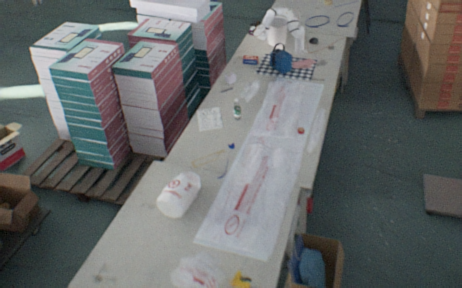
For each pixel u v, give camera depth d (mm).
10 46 6409
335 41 5072
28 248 3522
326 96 4129
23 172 4067
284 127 3720
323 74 4461
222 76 4427
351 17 5633
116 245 2745
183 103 4441
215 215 2926
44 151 4311
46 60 3945
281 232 2829
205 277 2529
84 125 3881
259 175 3217
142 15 4693
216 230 2821
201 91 5029
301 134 3647
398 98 5299
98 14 7369
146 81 3787
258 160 3329
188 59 4579
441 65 4591
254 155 3380
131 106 3985
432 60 4580
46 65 3979
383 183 4123
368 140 4644
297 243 3126
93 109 3752
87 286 2514
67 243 3562
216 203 2999
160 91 3924
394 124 4874
